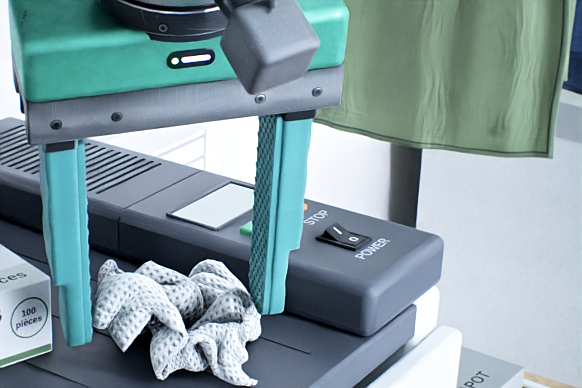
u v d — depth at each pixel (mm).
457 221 1594
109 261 679
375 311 689
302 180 605
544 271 1552
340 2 546
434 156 1585
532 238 1548
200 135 1200
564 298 1549
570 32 1193
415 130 1259
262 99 557
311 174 1486
